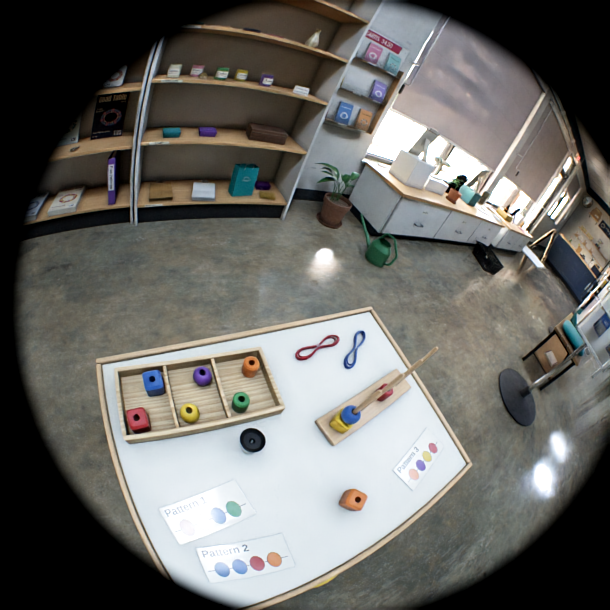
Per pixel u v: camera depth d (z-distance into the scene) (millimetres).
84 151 810
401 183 2005
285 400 525
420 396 654
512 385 1614
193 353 510
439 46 1336
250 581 263
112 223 1245
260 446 411
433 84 1667
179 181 1512
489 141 2458
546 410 1651
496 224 2858
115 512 497
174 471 351
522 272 3649
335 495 427
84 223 1116
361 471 477
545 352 1893
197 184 1511
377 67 1329
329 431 500
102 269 1050
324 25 1016
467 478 1060
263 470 417
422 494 475
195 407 414
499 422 1382
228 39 907
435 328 1719
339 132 1787
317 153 1873
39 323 720
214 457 399
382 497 449
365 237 1935
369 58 1279
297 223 1903
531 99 2009
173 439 387
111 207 1149
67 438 557
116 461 305
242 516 345
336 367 623
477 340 1835
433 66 1507
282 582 278
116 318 948
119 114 919
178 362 453
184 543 270
